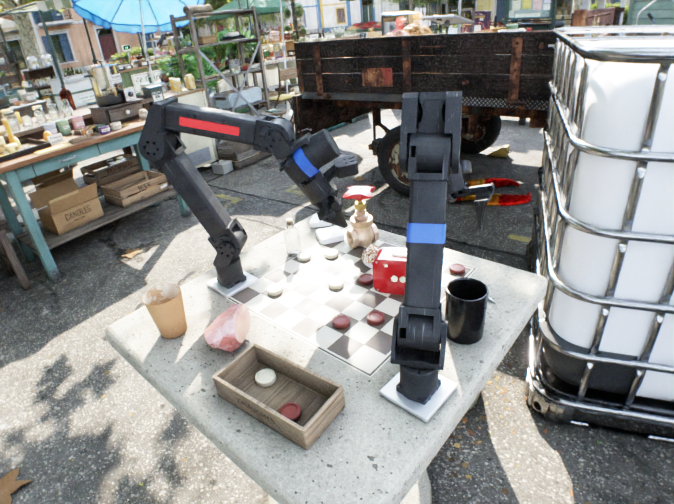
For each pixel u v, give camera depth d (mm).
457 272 970
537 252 1796
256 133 827
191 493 1329
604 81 1019
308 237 1210
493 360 745
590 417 1428
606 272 1145
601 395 1391
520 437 1396
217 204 938
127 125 2928
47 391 1784
